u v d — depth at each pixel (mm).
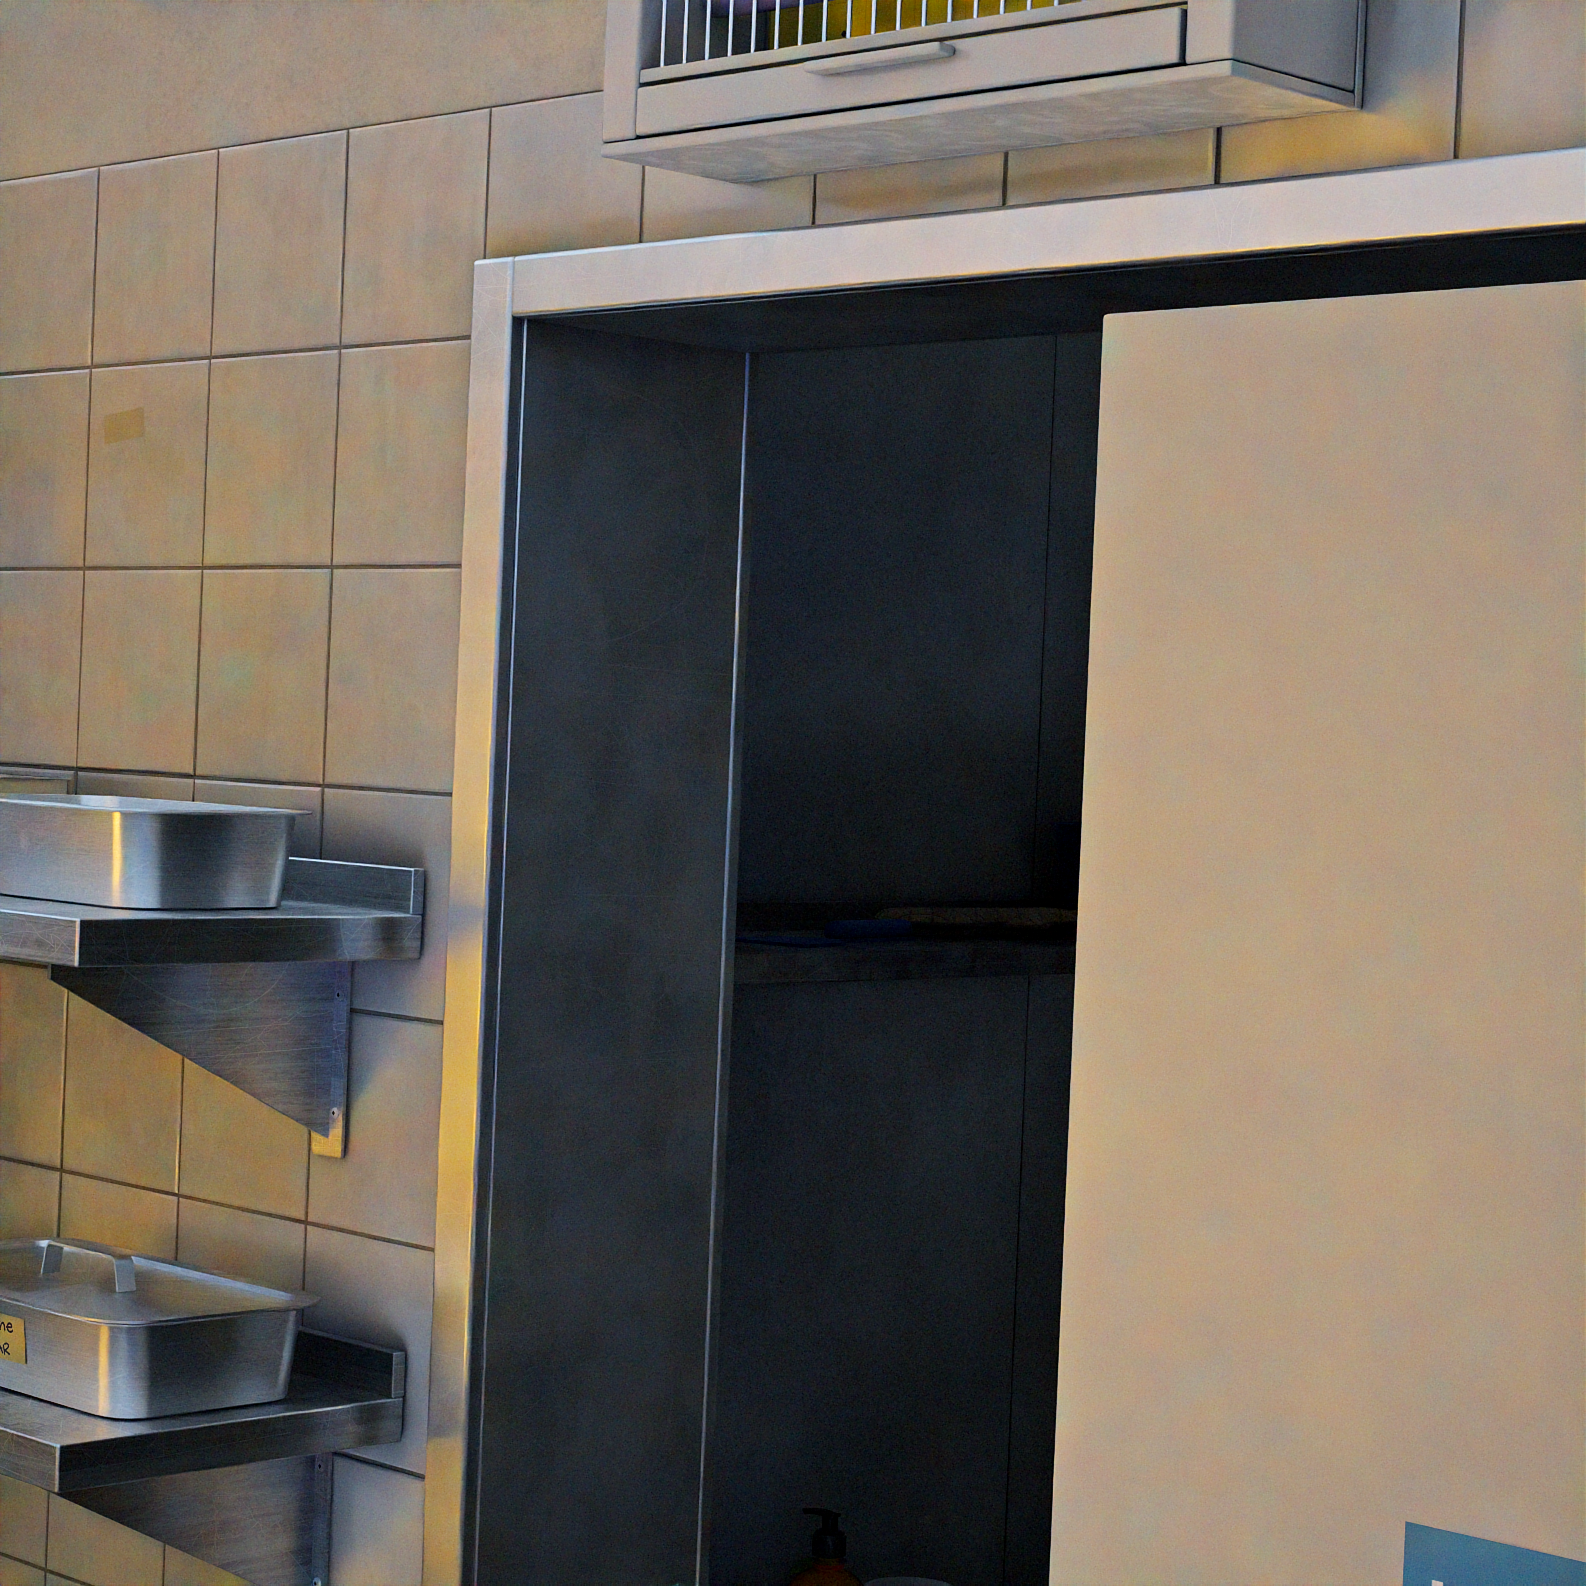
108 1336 2162
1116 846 1165
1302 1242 1108
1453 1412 1067
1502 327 1061
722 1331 3607
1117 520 1168
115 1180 2528
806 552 3648
